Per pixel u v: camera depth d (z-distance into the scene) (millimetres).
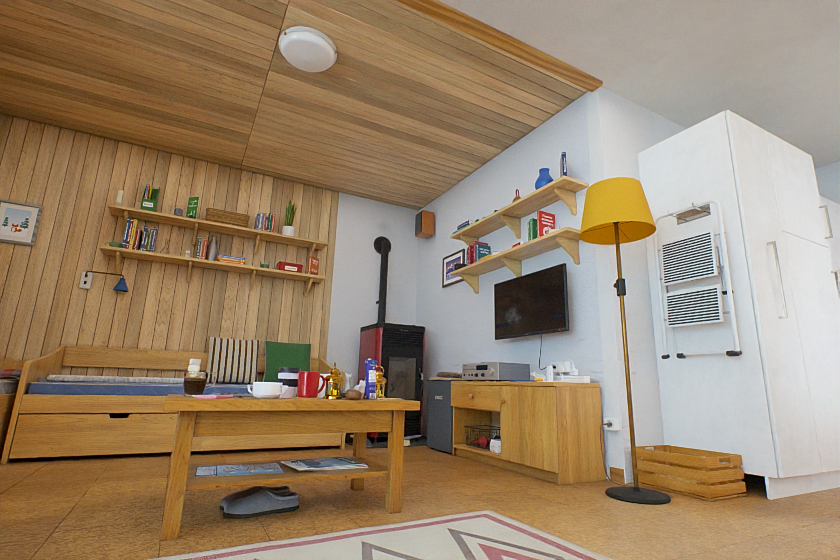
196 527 1485
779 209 2583
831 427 2381
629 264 2742
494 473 2561
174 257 3628
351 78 2941
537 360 3089
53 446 2577
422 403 4022
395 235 4908
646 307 2741
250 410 1493
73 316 3406
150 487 2019
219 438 2989
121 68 2902
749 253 2318
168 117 3431
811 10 2331
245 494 1723
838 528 1661
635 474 2088
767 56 2656
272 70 2886
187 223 3812
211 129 3579
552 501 1953
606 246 2697
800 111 3161
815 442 2269
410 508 1782
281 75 2930
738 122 2543
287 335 4145
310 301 4311
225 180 4144
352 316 4488
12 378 3008
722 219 2368
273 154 3946
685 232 2635
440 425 3384
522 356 3231
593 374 2655
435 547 1342
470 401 3039
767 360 2196
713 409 2367
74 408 2654
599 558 1287
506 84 2959
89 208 3592
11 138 3432
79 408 2665
